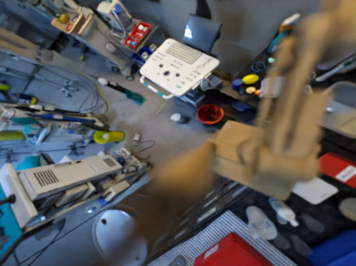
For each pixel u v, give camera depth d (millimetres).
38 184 797
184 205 77
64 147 2725
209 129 1706
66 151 2688
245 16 749
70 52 3017
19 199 756
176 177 100
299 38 222
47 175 878
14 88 3838
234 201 849
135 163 1818
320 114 237
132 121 2167
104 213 1130
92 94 2592
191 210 95
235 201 803
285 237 689
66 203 989
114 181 1379
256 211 696
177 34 1315
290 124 257
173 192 78
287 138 264
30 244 2781
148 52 1833
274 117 307
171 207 65
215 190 1297
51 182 850
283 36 668
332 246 622
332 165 644
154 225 51
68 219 2455
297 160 271
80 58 2780
